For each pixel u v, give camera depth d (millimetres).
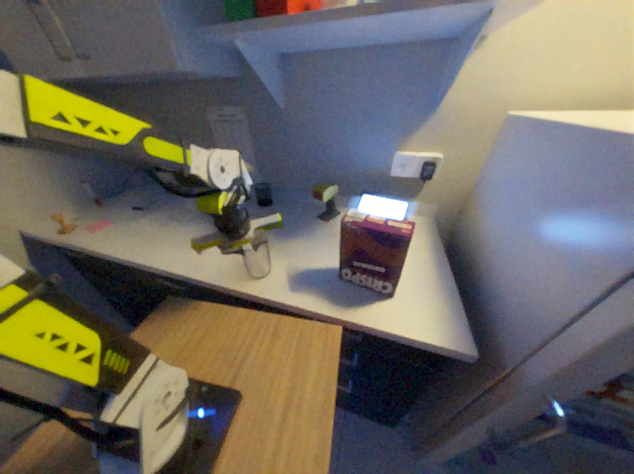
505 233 501
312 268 630
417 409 889
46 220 927
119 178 1172
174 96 946
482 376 499
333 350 396
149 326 447
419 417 852
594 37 508
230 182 312
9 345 117
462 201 811
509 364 421
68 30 612
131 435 227
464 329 458
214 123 958
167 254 704
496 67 586
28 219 886
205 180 266
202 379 361
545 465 785
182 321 455
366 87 705
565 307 327
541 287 376
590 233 308
